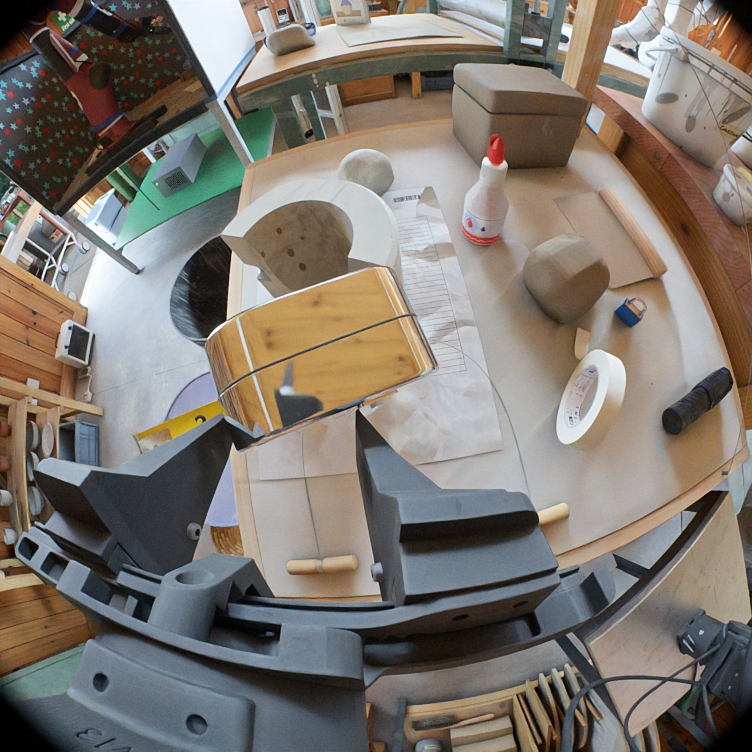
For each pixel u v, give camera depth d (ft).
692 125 0.608
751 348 0.719
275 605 0.168
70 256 5.863
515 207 1.075
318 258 0.896
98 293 4.852
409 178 1.178
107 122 1.804
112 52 1.788
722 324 0.916
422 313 0.986
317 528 0.841
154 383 3.915
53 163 2.073
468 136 1.104
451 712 1.963
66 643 1.713
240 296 1.113
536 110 0.813
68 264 5.741
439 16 1.602
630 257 0.933
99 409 3.855
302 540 0.834
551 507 0.753
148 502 0.215
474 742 1.560
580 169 1.118
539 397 0.868
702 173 0.730
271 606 0.168
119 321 4.436
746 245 0.597
